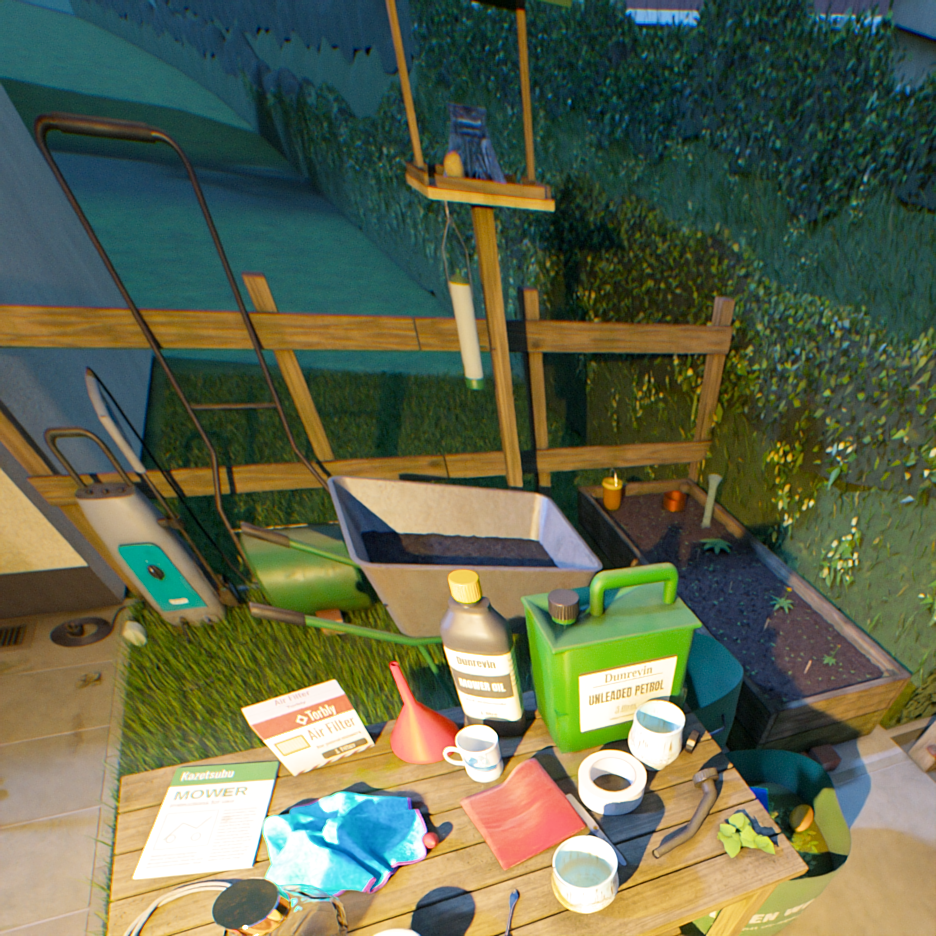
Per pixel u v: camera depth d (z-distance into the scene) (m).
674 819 0.702
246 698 1.722
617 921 0.605
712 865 0.664
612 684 0.664
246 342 1.596
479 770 0.679
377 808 0.654
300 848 0.574
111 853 1.405
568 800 0.676
